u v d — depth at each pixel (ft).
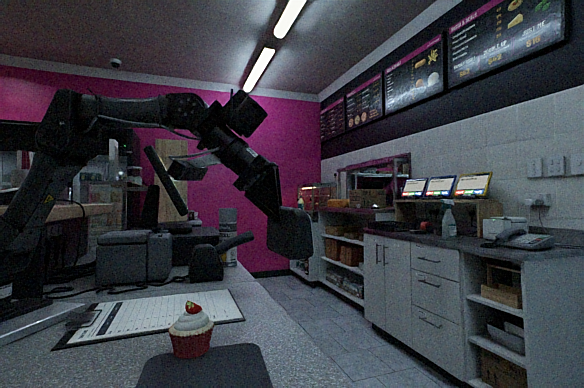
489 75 7.276
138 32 9.888
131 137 11.046
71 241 3.969
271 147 15.197
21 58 11.674
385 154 10.955
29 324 1.842
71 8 8.727
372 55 11.388
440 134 8.616
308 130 15.914
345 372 6.671
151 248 2.908
